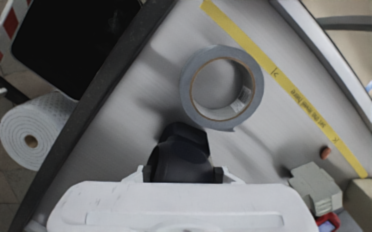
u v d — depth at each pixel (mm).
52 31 705
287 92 309
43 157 768
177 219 124
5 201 1521
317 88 307
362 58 1092
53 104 781
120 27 1028
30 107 693
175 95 310
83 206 151
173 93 309
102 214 147
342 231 449
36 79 1132
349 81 281
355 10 982
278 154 354
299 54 286
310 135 340
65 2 650
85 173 367
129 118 325
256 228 133
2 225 1647
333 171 372
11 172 1400
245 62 248
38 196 328
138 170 219
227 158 357
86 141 341
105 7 959
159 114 322
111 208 150
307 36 259
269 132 337
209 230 120
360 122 331
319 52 270
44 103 756
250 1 259
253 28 273
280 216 146
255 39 279
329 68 285
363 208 339
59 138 283
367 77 1139
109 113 321
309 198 312
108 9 991
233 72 297
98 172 366
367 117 306
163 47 283
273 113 323
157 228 123
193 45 282
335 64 271
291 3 241
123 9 993
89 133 335
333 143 347
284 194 166
